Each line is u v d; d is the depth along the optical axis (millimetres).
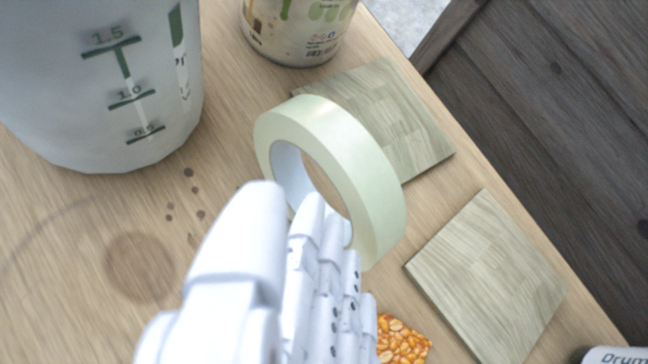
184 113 226
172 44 168
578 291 321
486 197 317
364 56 354
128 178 245
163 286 226
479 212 306
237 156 274
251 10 283
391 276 274
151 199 244
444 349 264
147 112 190
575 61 451
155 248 233
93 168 220
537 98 509
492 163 628
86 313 208
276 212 59
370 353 147
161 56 165
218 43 309
